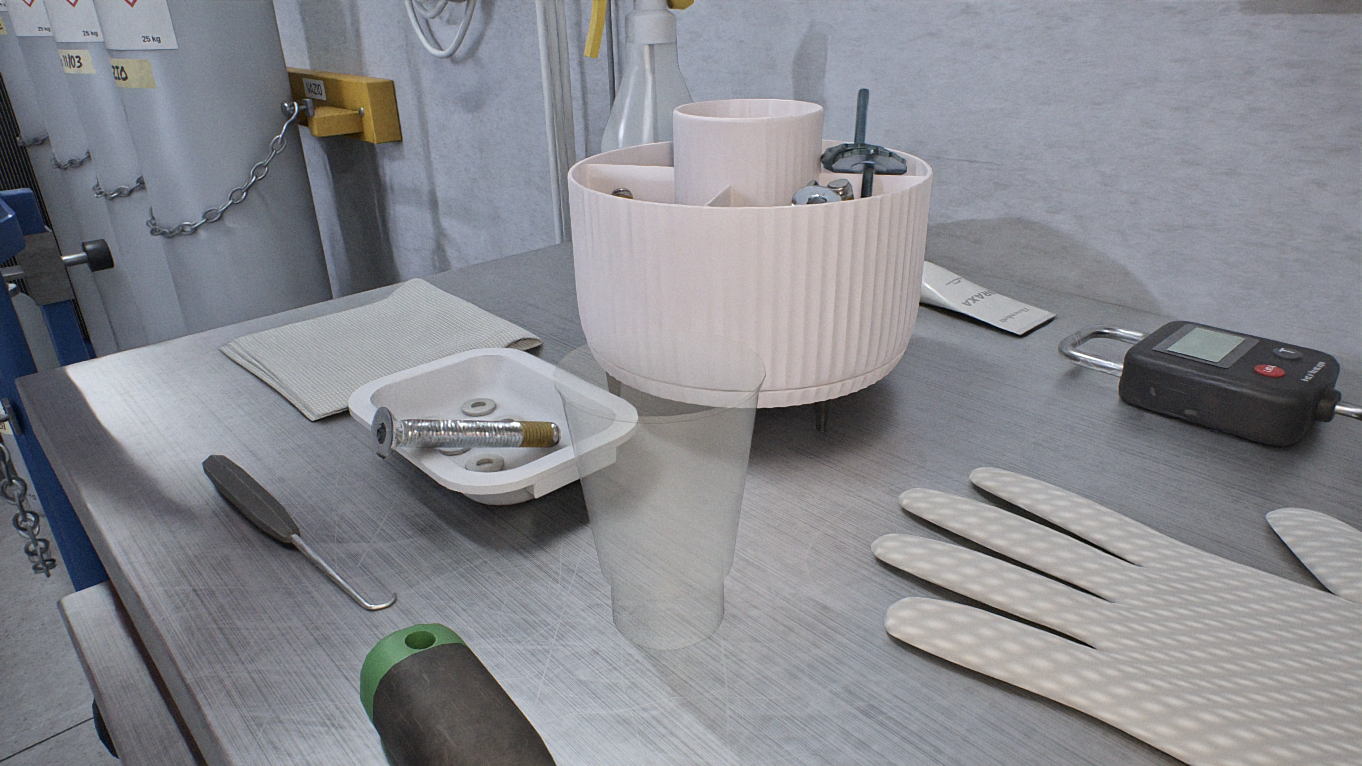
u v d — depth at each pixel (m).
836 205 0.372
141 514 0.378
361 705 0.274
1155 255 0.570
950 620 0.289
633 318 0.410
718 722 0.264
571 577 0.331
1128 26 0.541
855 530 0.355
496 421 0.397
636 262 0.395
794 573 0.330
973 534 0.339
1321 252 0.502
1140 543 0.328
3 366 0.719
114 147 1.489
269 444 0.434
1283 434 0.403
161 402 0.482
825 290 0.387
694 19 0.807
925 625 0.289
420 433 0.365
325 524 0.367
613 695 0.275
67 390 0.499
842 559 0.337
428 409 0.451
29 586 1.776
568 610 0.313
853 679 0.279
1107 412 0.447
